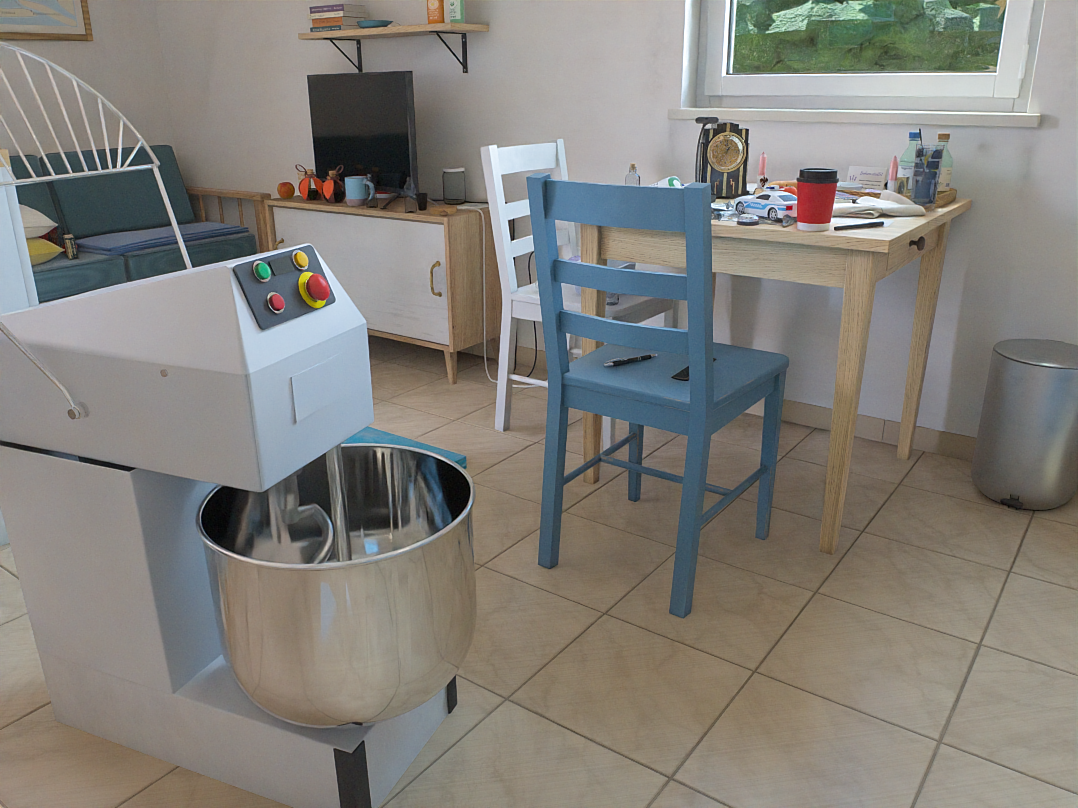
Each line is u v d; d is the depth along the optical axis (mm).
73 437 1260
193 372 1125
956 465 2498
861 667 1638
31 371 1249
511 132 3159
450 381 3225
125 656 1369
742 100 2723
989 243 2333
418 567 1166
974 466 2316
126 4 4068
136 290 1165
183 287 1137
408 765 1410
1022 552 2030
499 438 2727
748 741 1457
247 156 4094
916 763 1402
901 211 1996
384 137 3196
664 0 2675
